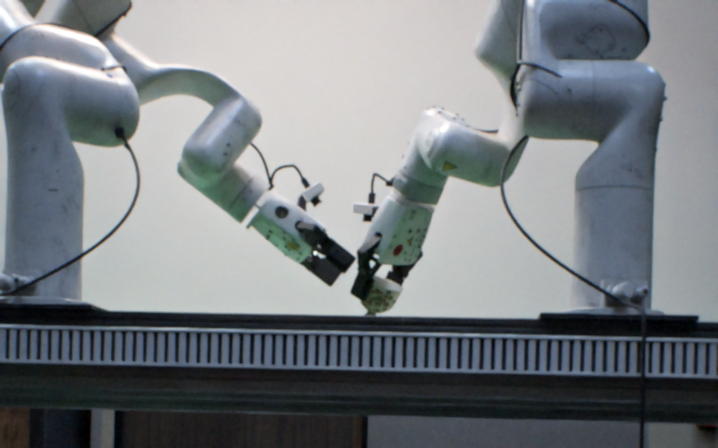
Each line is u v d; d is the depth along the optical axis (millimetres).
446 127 1907
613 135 1575
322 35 2804
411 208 2015
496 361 1504
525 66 1595
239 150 1974
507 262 2763
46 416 7728
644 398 1456
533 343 1501
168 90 1991
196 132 1957
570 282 2752
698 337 1527
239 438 7852
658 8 2747
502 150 1940
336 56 2801
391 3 2793
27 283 1563
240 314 1572
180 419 7876
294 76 2807
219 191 2028
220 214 2815
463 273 2770
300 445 7829
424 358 1514
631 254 1566
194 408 2760
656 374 1488
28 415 12671
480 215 2770
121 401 2782
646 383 1538
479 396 1545
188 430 7873
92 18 1911
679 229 2736
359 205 2088
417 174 1996
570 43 1619
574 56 1635
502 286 2763
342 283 2791
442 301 2773
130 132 1713
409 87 2787
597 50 1624
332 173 2797
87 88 1656
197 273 2817
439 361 1510
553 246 2756
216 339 1531
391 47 2791
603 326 1537
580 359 1499
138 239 2829
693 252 2732
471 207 2772
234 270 2810
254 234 2808
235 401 2762
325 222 2796
